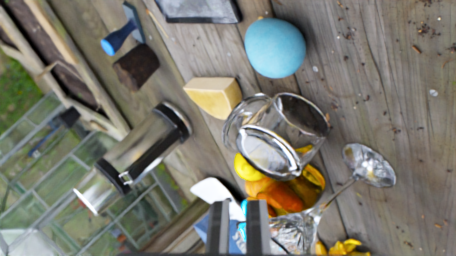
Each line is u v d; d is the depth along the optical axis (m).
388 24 0.436
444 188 0.538
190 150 1.181
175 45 0.819
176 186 5.209
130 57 0.911
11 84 7.873
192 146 1.146
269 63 0.531
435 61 0.425
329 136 0.646
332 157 0.679
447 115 0.458
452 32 0.391
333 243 0.897
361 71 0.507
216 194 1.215
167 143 1.007
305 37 0.539
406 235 0.673
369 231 0.751
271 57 0.526
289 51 0.518
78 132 7.289
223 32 0.667
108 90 2.267
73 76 2.730
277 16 0.551
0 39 4.809
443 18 0.388
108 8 0.936
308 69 0.576
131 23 0.868
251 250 0.183
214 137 0.988
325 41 0.518
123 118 2.346
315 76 0.576
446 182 0.528
